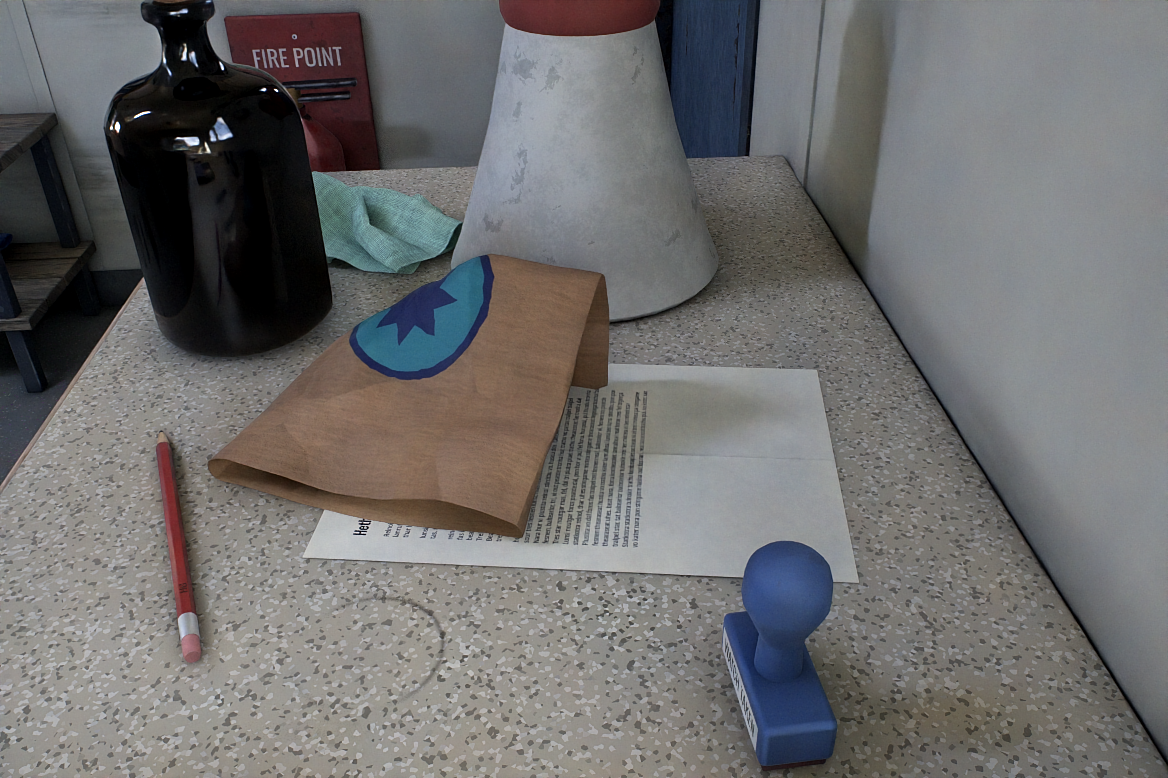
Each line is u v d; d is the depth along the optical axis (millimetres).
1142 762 372
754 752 378
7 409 1953
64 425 566
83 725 393
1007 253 486
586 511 495
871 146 675
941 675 407
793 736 359
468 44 2046
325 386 528
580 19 592
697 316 658
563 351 508
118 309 2288
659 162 645
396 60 2055
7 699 405
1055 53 433
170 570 465
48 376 2052
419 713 395
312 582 457
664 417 561
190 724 393
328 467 499
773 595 346
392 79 2075
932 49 565
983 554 466
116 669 417
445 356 515
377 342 529
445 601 446
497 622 435
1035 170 455
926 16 571
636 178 635
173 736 388
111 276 2264
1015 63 469
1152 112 367
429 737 386
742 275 706
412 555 470
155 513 500
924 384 586
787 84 889
